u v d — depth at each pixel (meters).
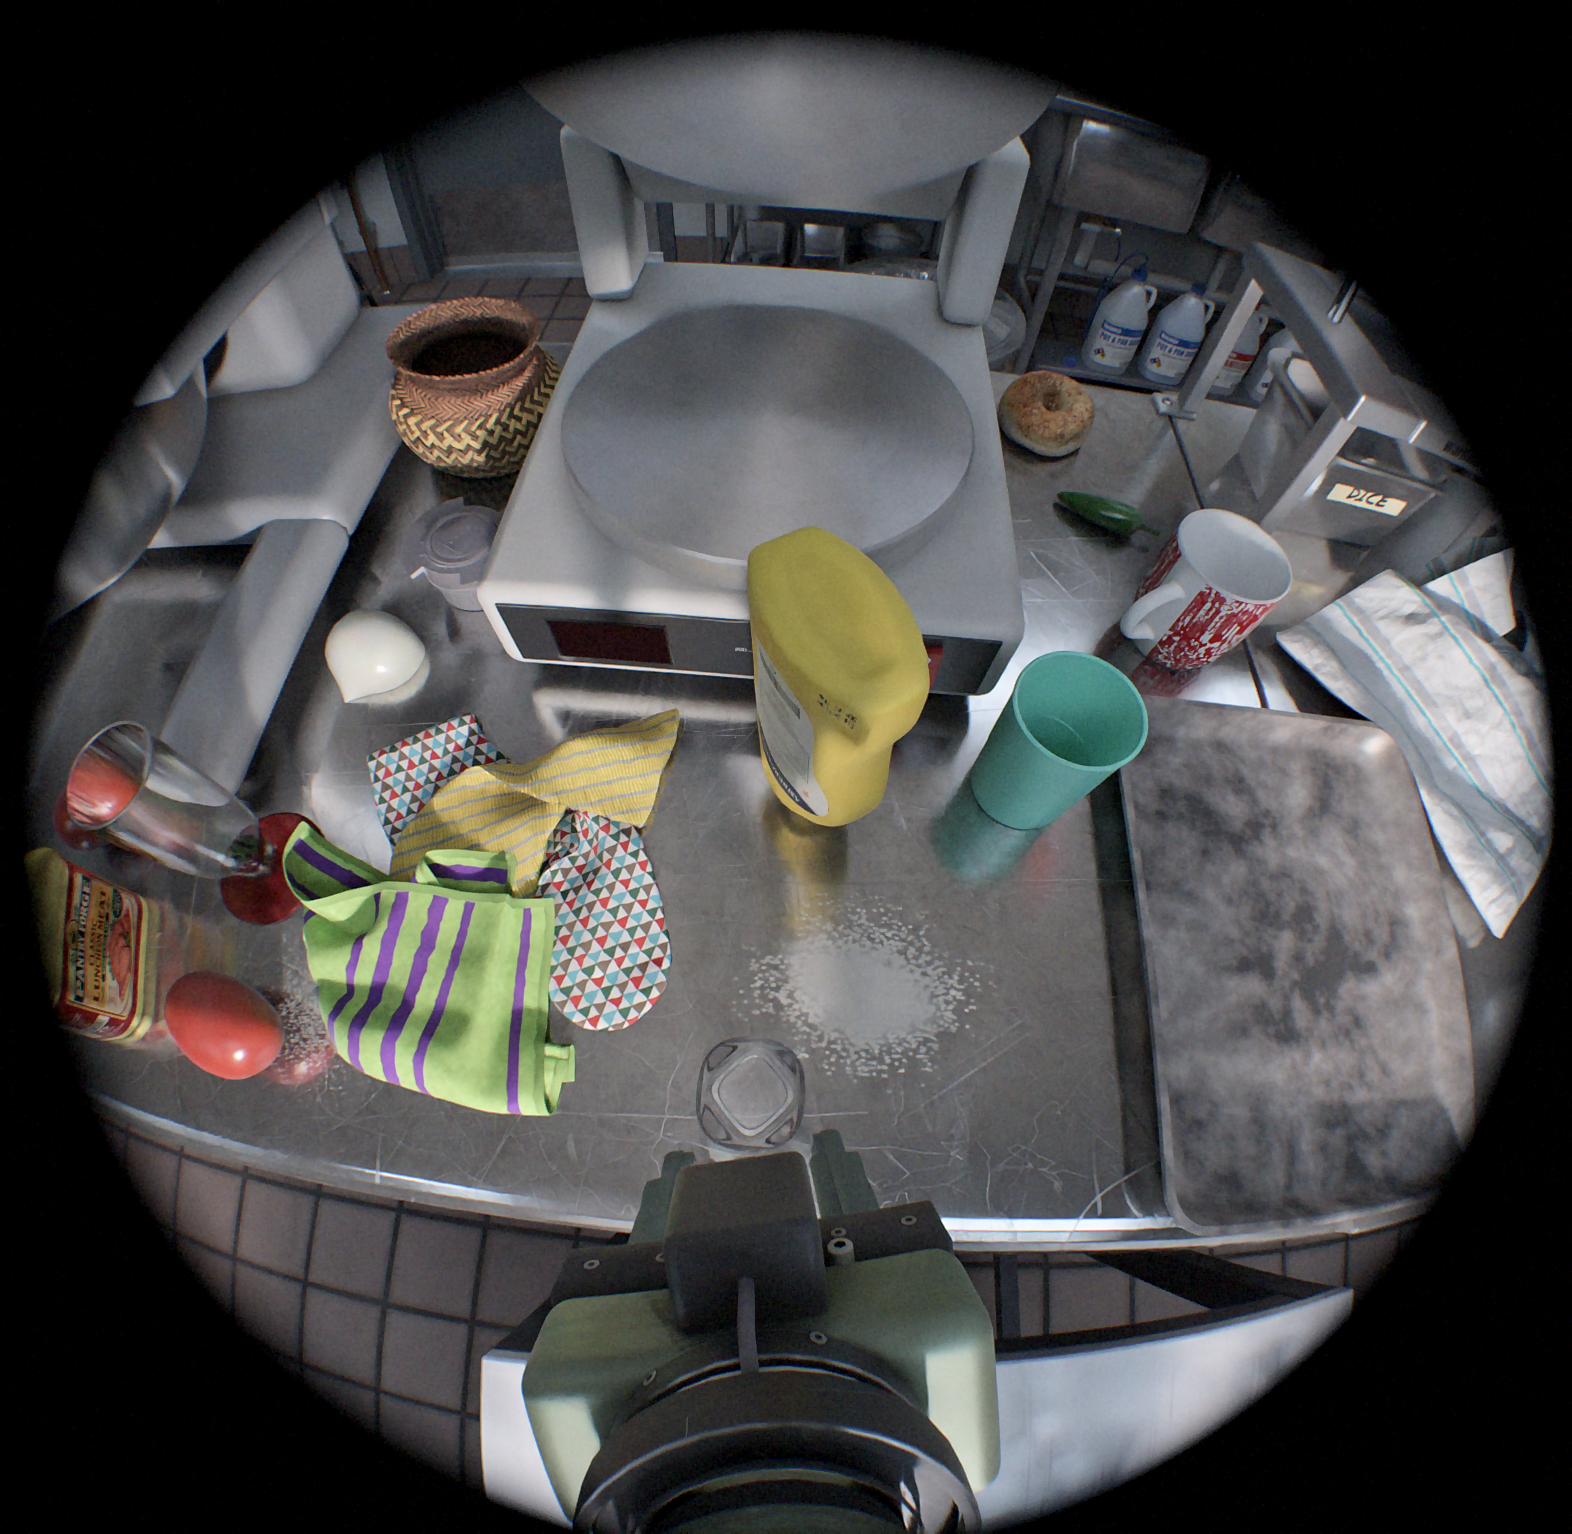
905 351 0.451
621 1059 0.361
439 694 0.452
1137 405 0.622
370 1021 0.342
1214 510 0.430
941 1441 0.095
